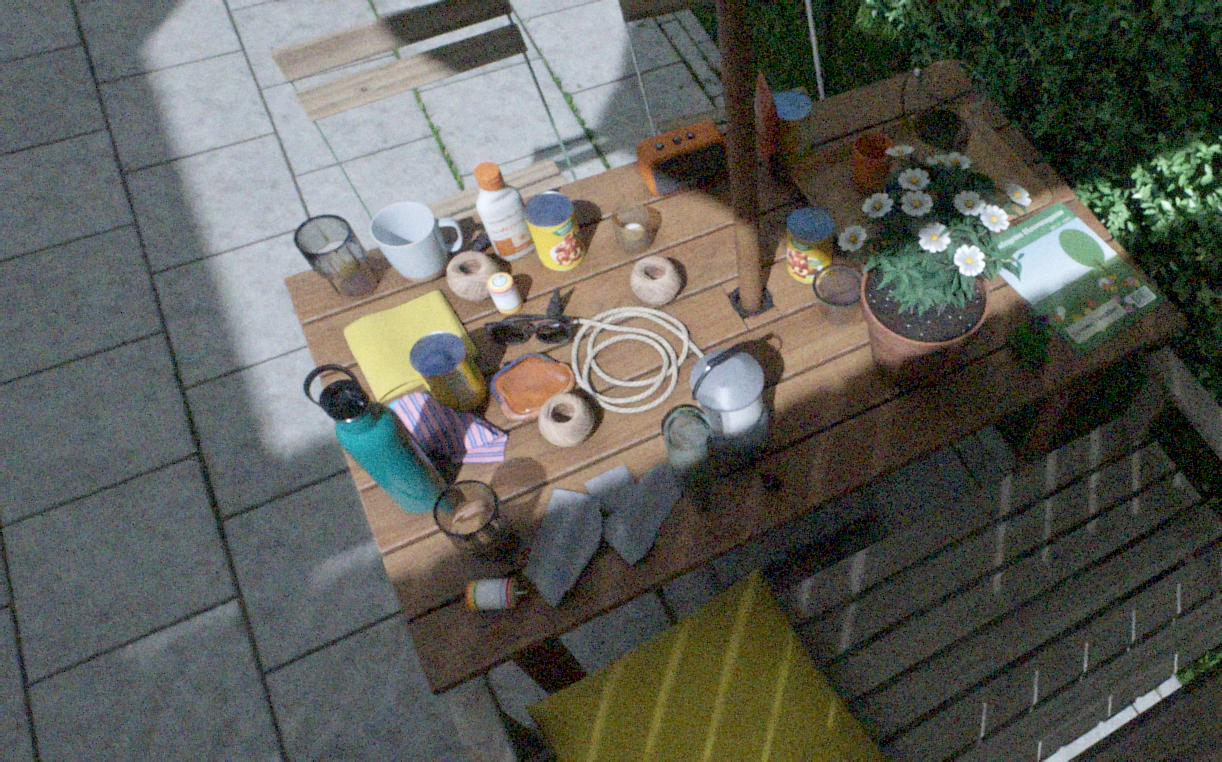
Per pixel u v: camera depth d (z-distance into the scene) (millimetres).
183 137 2425
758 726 1247
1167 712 952
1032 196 1569
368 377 1272
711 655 1296
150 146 2399
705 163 1483
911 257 1123
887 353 1272
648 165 1430
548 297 1380
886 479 2105
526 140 2530
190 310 2159
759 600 1373
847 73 2747
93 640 1770
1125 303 1471
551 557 1167
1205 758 322
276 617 1824
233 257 2247
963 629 1482
